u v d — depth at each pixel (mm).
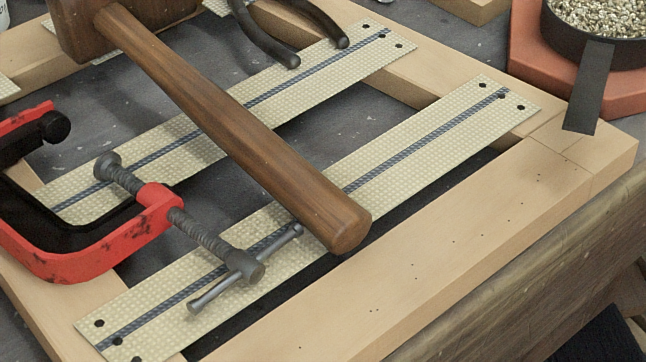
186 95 616
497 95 673
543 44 723
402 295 547
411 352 552
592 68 639
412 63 701
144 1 688
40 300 542
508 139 655
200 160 622
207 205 628
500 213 594
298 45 746
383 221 620
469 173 653
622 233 686
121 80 721
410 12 788
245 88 676
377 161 623
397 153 629
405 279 555
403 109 700
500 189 609
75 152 663
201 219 619
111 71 728
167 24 719
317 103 665
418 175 614
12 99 698
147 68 638
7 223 565
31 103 700
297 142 673
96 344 518
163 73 629
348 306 541
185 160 622
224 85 717
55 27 674
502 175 618
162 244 603
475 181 614
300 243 572
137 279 583
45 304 540
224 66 734
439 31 769
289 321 533
